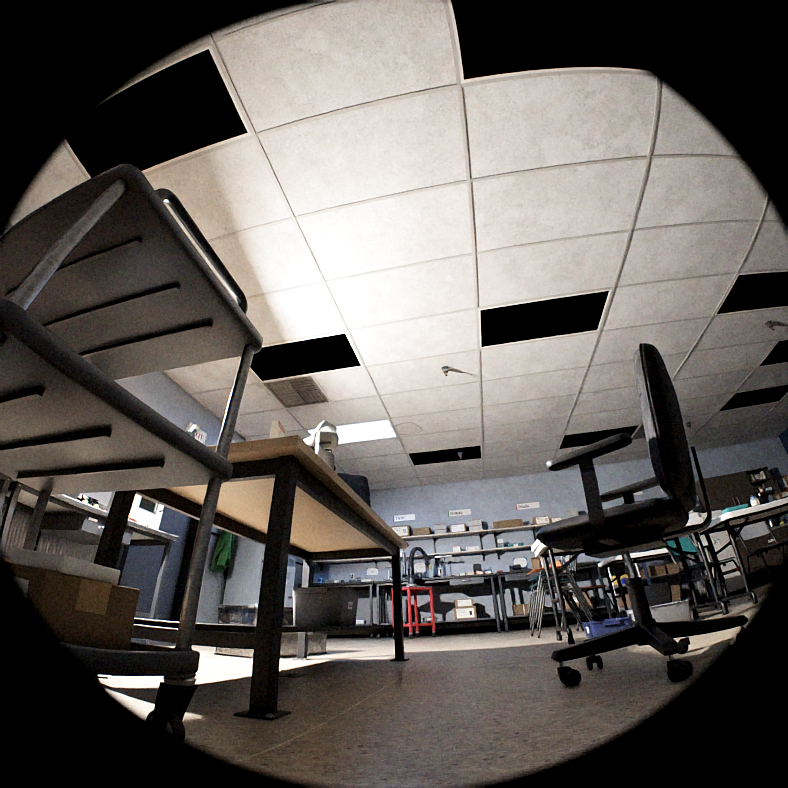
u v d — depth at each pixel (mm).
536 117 1998
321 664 1915
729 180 2224
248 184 2304
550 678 1106
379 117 2000
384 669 1669
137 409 501
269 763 435
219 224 2536
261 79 1777
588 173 2291
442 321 3470
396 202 2471
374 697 1004
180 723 444
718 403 5012
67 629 363
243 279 2970
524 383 4400
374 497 7394
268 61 1697
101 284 702
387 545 2209
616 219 2582
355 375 4148
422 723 701
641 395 1117
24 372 390
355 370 4069
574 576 3422
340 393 4448
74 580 399
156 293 721
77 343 846
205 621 3824
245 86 1799
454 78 1823
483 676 1296
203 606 3861
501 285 3123
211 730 581
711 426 5665
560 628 2479
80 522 2126
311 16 1504
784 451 6039
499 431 5453
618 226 2633
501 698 891
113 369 941
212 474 669
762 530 3094
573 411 5023
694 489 1142
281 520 1025
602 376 4327
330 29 1580
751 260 2837
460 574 5660
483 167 2272
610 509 1053
